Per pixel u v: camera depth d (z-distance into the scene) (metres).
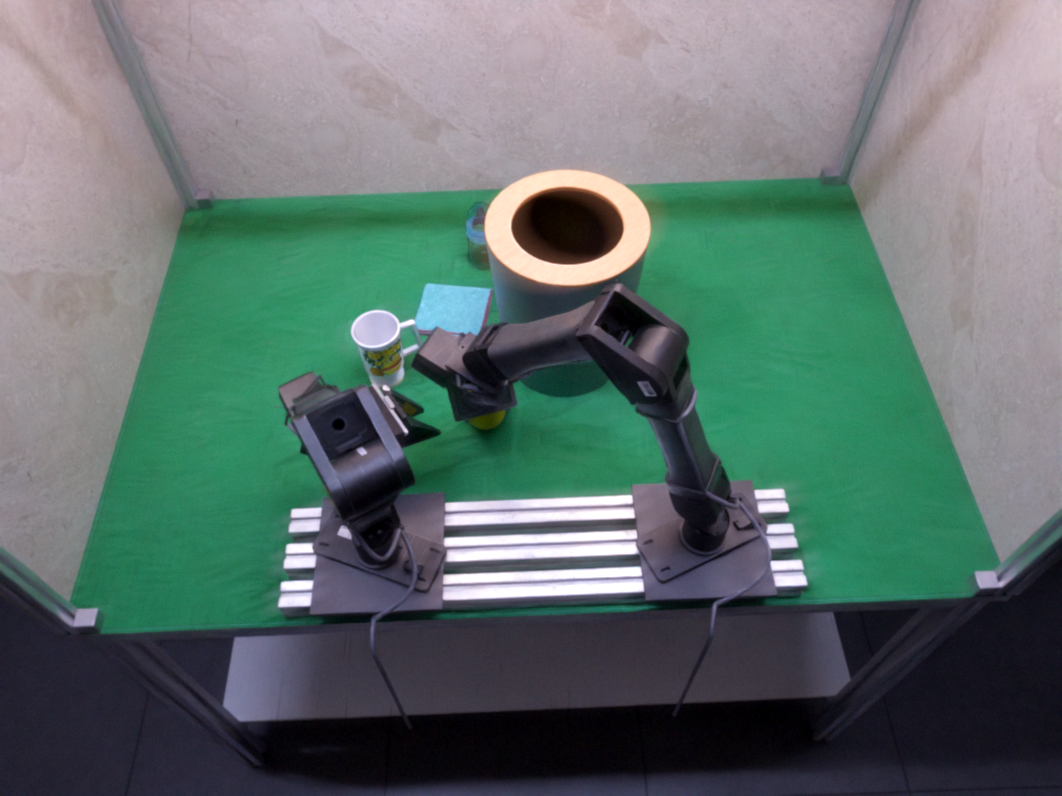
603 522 1.269
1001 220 1.218
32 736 2.008
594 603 1.220
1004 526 1.241
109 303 1.398
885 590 1.232
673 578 1.195
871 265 1.618
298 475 1.360
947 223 1.369
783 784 1.923
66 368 1.256
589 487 1.340
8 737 2.007
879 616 2.153
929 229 1.429
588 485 1.342
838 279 1.597
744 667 1.849
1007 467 1.227
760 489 1.333
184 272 1.632
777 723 2.002
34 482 1.162
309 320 1.555
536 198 1.362
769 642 1.881
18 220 1.148
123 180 1.466
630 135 1.665
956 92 1.326
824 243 1.654
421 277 1.615
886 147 1.579
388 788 1.930
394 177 1.727
